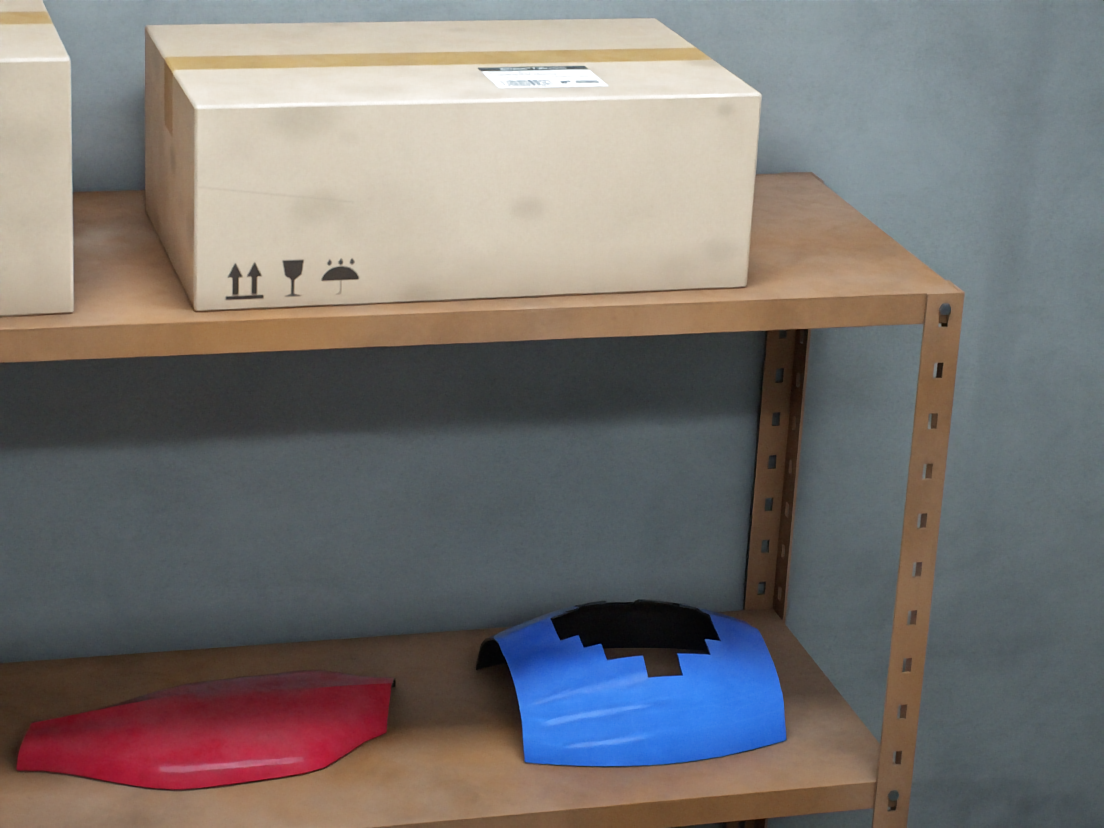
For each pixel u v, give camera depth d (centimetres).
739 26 271.4
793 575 295.7
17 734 258.7
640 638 282.6
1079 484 301.5
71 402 266.6
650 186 233.8
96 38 254.6
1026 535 302.0
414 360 274.8
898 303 241.0
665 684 260.7
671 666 279.9
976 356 292.1
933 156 282.3
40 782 250.1
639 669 261.1
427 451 278.7
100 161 258.8
